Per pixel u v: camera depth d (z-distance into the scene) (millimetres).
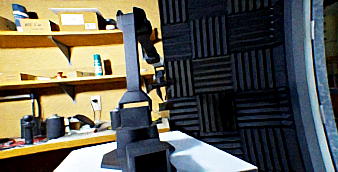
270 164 1287
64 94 1330
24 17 1232
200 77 1324
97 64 1215
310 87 1206
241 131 1299
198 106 1307
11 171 1298
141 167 309
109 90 1332
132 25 512
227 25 1337
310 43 1214
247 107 1304
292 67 1210
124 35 516
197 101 1312
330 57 4942
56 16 1346
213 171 341
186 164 382
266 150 1295
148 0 1352
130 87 498
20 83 1118
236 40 1339
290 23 1211
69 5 1349
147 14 1349
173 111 1308
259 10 1344
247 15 1323
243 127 1301
